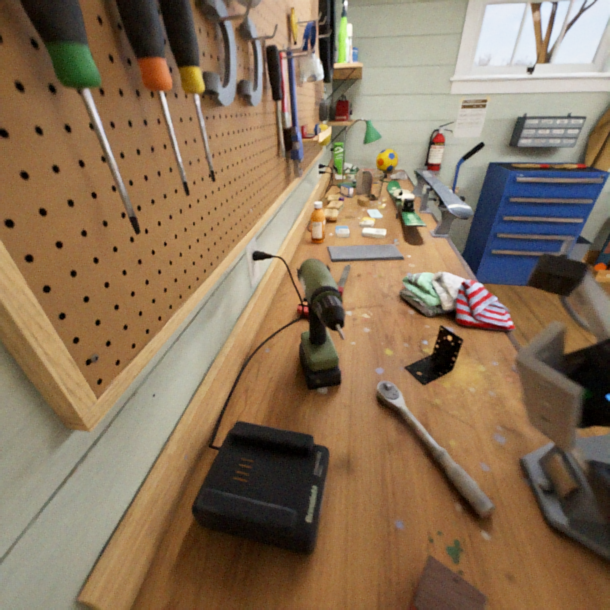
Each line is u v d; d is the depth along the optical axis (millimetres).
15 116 199
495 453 507
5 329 210
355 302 903
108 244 282
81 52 205
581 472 405
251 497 404
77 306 254
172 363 443
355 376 656
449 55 2305
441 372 660
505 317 799
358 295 936
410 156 2713
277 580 375
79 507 299
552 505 427
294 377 655
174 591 367
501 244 2565
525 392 254
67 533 287
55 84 223
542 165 2375
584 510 399
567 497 414
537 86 2316
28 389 242
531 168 2405
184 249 410
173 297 392
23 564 248
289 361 697
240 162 585
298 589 367
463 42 2241
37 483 255
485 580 372
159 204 351
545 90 2322
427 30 2247
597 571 378
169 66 352
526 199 2320
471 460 498
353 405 592
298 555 395
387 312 857
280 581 374
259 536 386
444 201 1322
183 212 402
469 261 2929
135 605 357
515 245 2552
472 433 539
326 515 433
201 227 452
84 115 248
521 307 2450
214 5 400
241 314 703
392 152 2512
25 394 240
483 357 700
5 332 211
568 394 193
